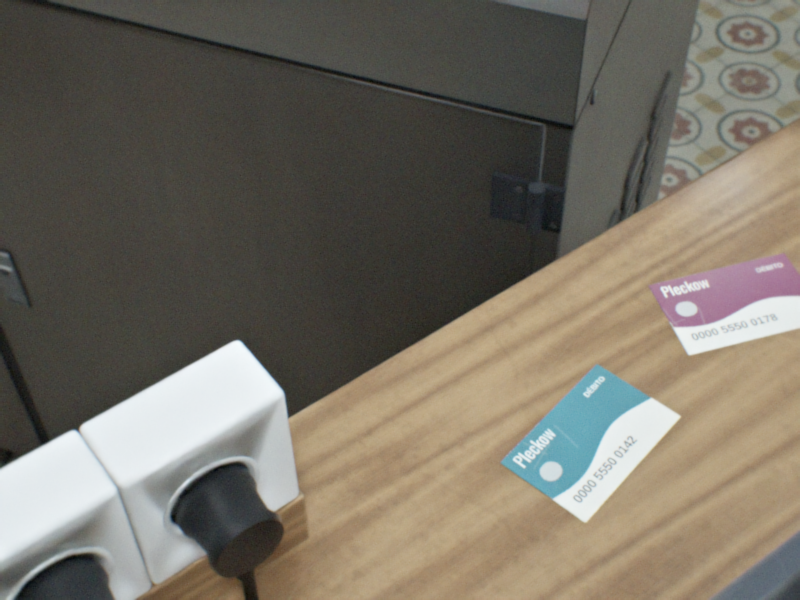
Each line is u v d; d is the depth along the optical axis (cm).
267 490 55.4
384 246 104.3
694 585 59.0
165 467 49.3
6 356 144.6
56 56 101.7
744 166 77.8
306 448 64.3
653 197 175.6
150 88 100.3
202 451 50.3
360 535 60.9
